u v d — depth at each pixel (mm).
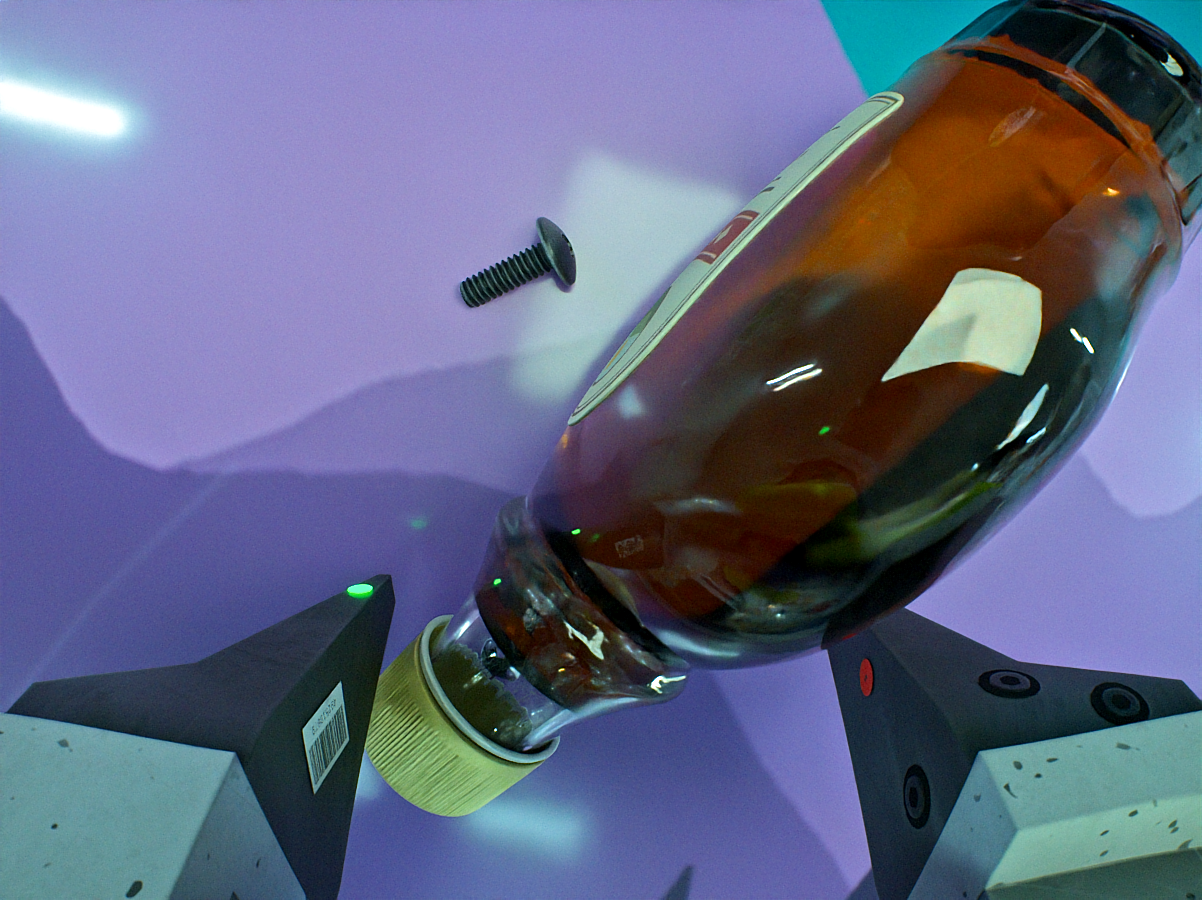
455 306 140
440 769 109
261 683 82
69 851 51
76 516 138
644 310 143
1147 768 61
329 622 104
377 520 144
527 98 136
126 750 63
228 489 141
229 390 139
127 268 133
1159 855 61
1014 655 159
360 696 107
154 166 131
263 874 67
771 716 156
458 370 142
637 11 135
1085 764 63
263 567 143
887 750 92
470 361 142
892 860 85
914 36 140
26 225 129
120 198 131
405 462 143
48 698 71
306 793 82
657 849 158
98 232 131
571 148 138
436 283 140
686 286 88
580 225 140
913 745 83
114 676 79
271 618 145
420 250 138
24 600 139
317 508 143
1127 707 72
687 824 158
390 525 144
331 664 96
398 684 113
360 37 132
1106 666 163
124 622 142
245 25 129
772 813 159
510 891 157
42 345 133
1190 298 153
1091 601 160
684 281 91
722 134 140
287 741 79
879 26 139
